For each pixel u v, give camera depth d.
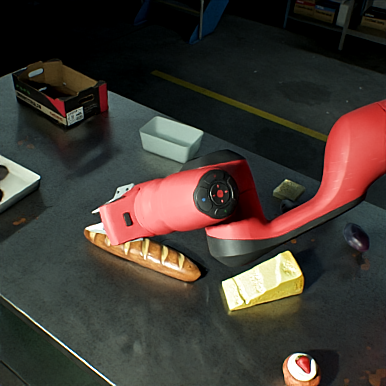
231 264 0.752
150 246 1.208
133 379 0.986
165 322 1.097
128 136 1.687
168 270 1.183
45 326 1.074
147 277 1.197
